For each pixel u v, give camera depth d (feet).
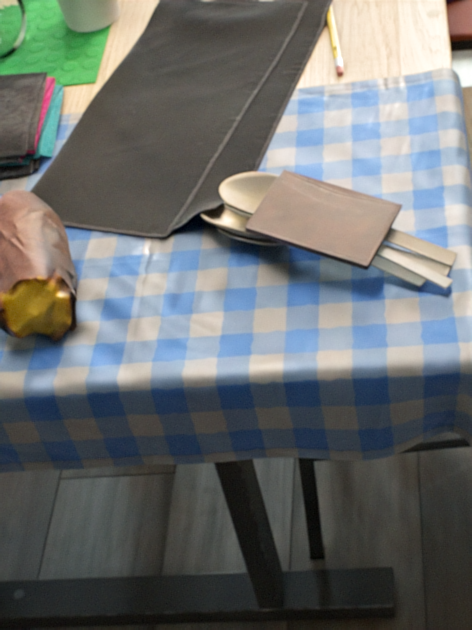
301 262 3.047
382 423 2.837
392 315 2.854
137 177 3.417
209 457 2.998
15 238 3.026
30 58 4.012
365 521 5.360
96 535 5.573
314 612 4.982
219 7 4.018
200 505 5.587
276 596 4.917
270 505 5.515
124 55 3.932
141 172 3.431
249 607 5.020
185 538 5.468
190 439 2.949
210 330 2.930
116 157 3.509
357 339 2.817
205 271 3.089
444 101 3.413
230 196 3.108
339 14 3.873
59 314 2.948
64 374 2.898
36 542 5.605
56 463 3.067
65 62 3.953
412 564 5.157
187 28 3.949
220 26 3.907
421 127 3.359
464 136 3.320
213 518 5.520
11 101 3.651
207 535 5.458
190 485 5.683
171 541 5.470
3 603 5.258
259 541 4.633
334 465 5.617
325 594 4.998
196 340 2.913
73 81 3.859
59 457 3.046
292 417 2.862
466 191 3.132
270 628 5.057
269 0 4.017
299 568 5.246
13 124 3.558
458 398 2.797
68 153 3.560
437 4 3.810
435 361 2.724
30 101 3.639
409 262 2.902
